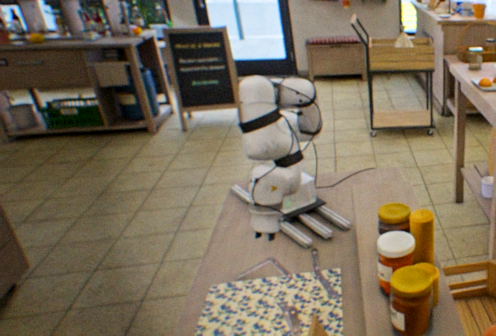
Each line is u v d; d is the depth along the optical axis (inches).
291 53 227.97
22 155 143.28
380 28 232.75
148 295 88.59
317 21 224.37
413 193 53.00
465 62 162.08
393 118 167.46
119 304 86.26
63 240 103.94
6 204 117.23
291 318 39.77
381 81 227.42
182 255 99.93
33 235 105.42
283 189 45.26
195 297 44.96
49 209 115.52
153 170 135.93
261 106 43.72
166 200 120.63
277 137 44.70
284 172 45.50
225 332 40.92
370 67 151.17
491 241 93.27
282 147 45.10
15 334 79.30
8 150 146.37
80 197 121.10
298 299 44.86
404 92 211.58
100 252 100.29
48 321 82.12
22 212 114.02
